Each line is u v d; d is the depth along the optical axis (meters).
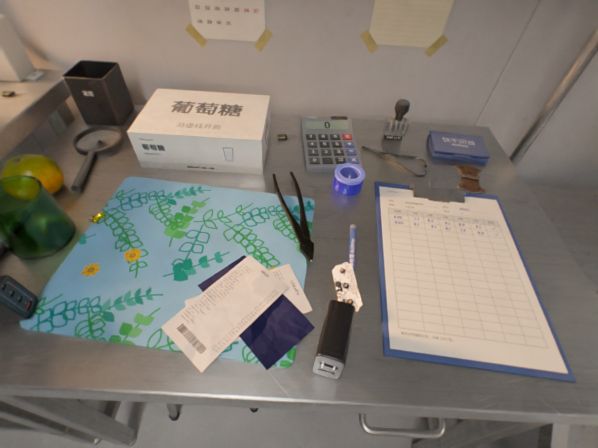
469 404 0.356
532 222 0.548
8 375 0.353
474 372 0.379
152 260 0.455
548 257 0.499
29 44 0.694
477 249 0.498
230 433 0.956
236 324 0.397
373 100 0.761
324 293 0.439
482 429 0.606
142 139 0.549
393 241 0.500
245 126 0.566
